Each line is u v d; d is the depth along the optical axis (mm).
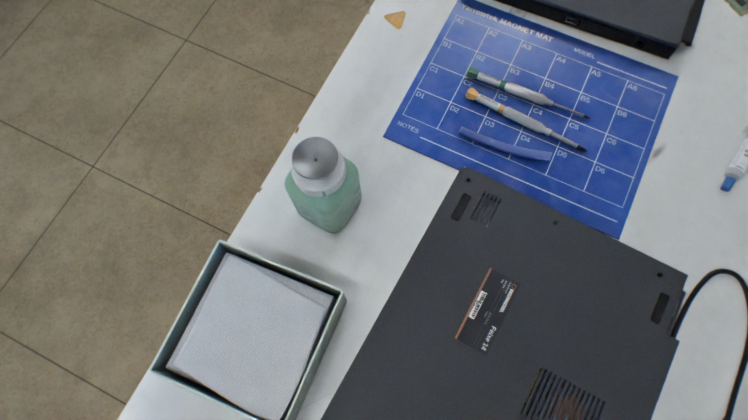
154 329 1244
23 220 1343
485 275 460
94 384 1205
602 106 539
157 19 1547
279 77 1473
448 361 437
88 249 1314
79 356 1227
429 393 428
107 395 1197
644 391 426
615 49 564
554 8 561
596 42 567
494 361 436
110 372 1214
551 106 540
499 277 459
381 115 542
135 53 1508
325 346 452
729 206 502
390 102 547
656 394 425
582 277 458
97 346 1234
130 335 1241
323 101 549
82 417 1182
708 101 541
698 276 480
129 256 1306
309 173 410
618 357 435
